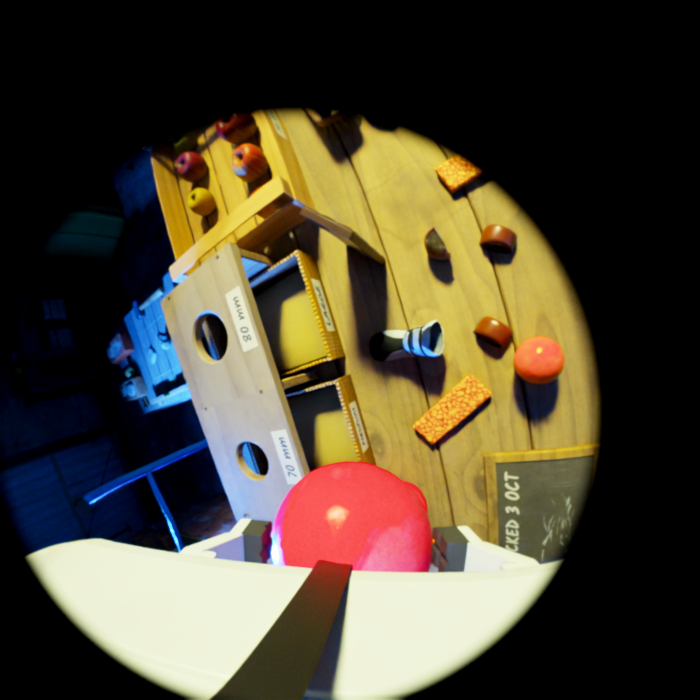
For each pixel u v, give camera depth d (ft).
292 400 1.770
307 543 0.363
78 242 5.637
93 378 7.916
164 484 8.790
